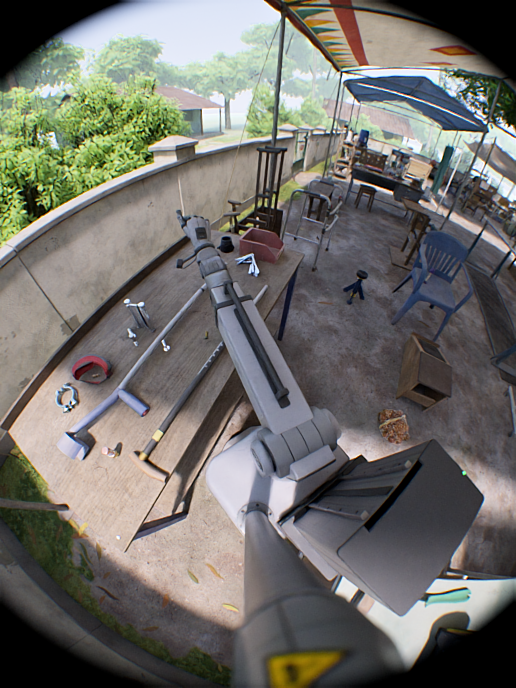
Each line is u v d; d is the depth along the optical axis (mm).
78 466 547
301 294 2204
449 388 1274
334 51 1578
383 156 3237
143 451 582
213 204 2568
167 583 829
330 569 352
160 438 621
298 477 388
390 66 1924
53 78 4647
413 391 1442
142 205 1660
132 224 1664
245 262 1137
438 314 2175
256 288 1035
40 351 1277
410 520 209
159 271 1096
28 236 916
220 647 593
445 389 1270
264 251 1116
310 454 410
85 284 1487
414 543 189
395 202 4470
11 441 1119
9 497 915
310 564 828
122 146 2526
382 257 2760
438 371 1354
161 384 739
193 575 878
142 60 6364
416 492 230
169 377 757
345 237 2996
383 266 2626
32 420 605
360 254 2746
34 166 1637
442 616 279
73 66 4092
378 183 3679
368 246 2902
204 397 722
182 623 677
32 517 888
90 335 844
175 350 822
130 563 869
